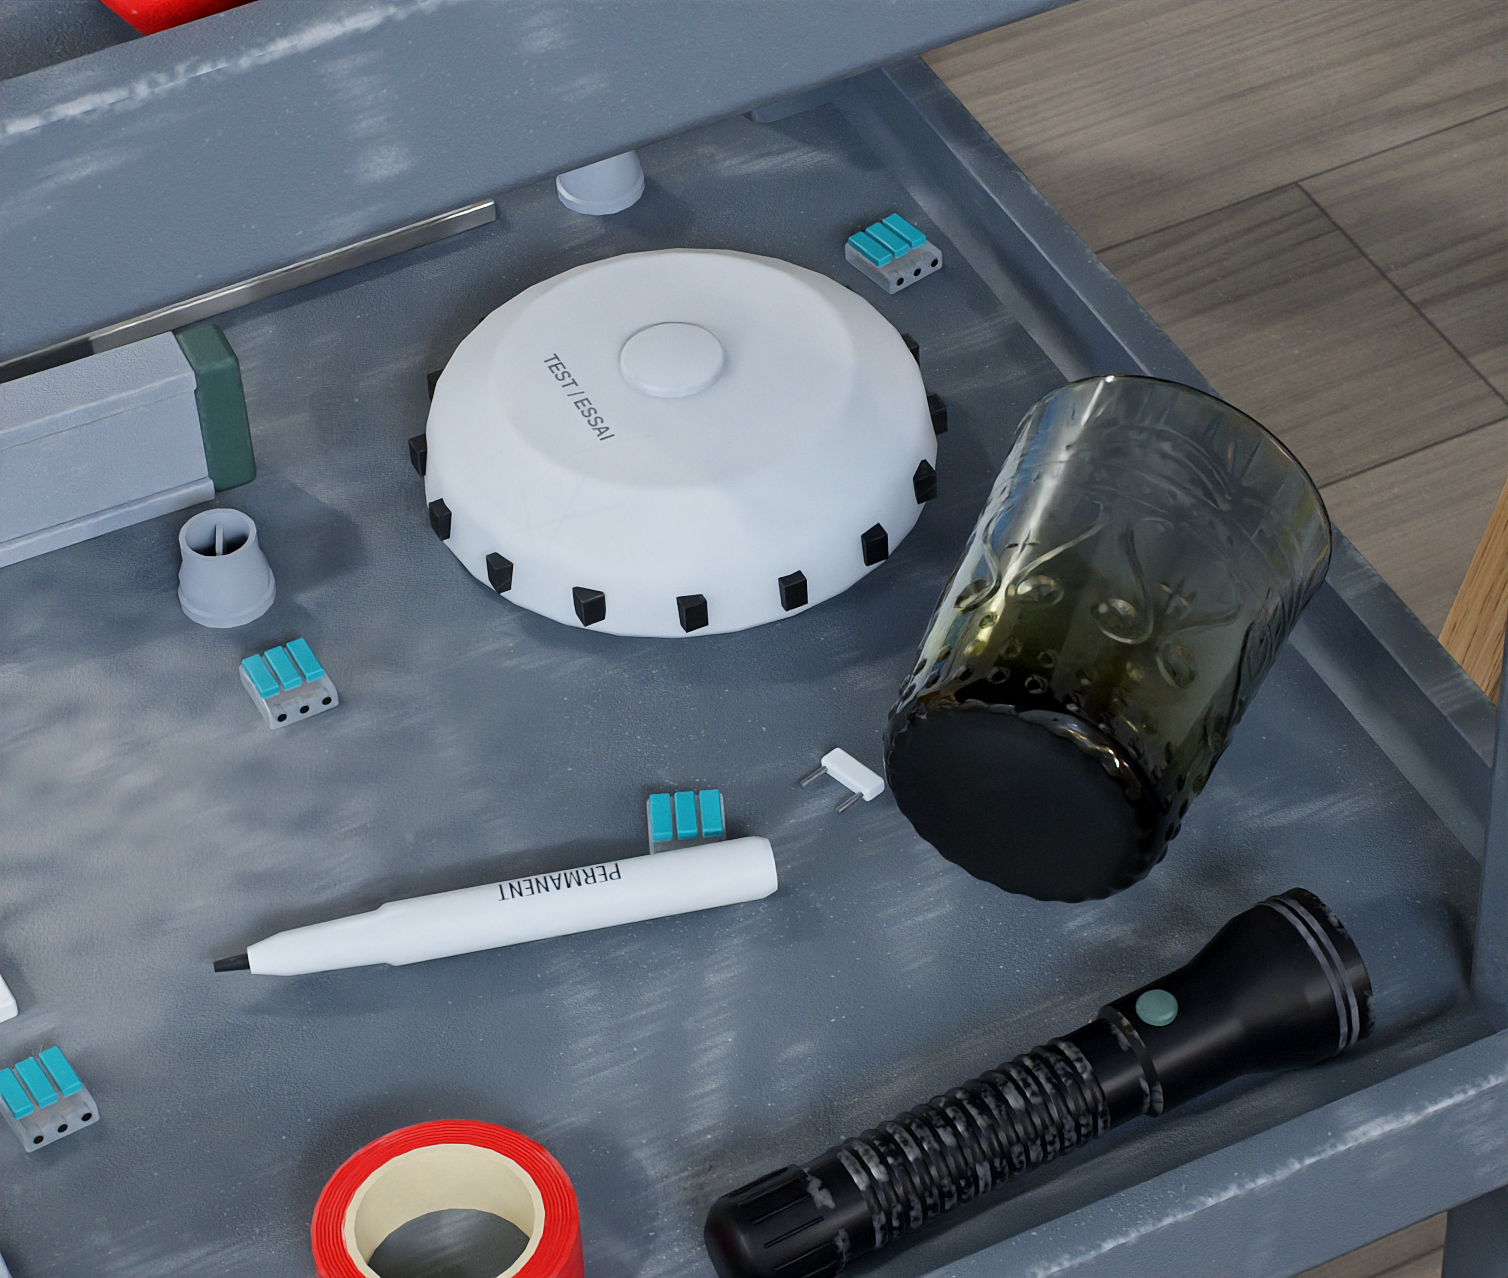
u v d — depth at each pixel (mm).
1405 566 1807
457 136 650
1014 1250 906
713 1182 952
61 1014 996
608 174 1187
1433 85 2036
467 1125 942
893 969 993
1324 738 1038
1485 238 1955
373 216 652
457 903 994
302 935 992
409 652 1075
